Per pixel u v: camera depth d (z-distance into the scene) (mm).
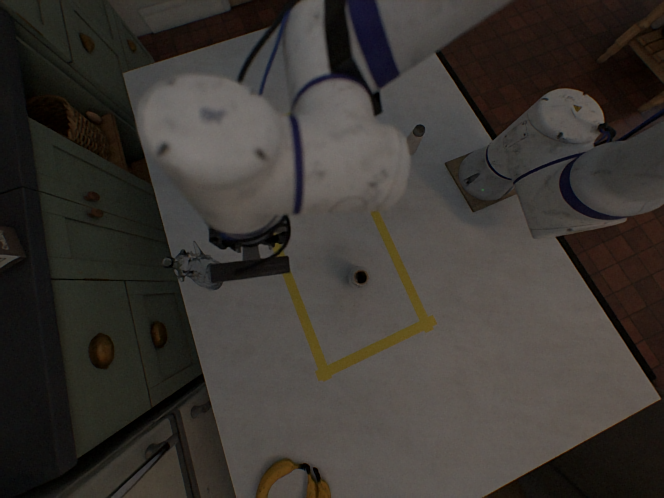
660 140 305
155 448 527
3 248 467
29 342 459
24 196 530
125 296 702
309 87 207
